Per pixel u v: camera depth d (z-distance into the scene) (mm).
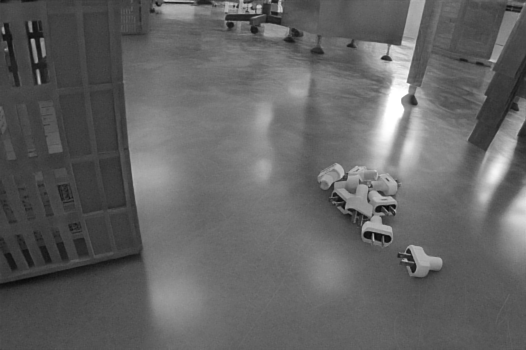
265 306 282
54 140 329
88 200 258
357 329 266
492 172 589
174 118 651
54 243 260
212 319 264
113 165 256
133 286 283
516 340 253
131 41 1567
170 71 1007
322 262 339
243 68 1121
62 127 216
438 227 409
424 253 334
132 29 1845
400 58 2043
